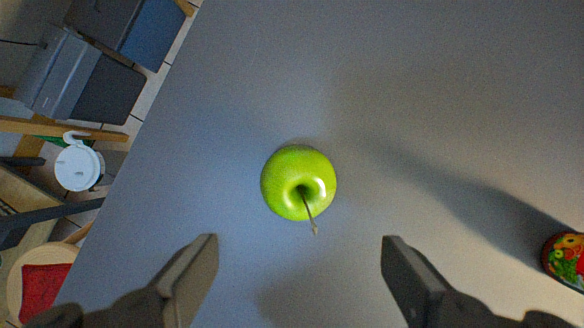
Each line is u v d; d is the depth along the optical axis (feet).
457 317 0.198
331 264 0.854
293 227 0.862
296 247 0.861
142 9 2.946
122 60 3.741
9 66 3.010
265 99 0.868
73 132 2.770
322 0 0.856
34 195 3.063
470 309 0.201
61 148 3.802
